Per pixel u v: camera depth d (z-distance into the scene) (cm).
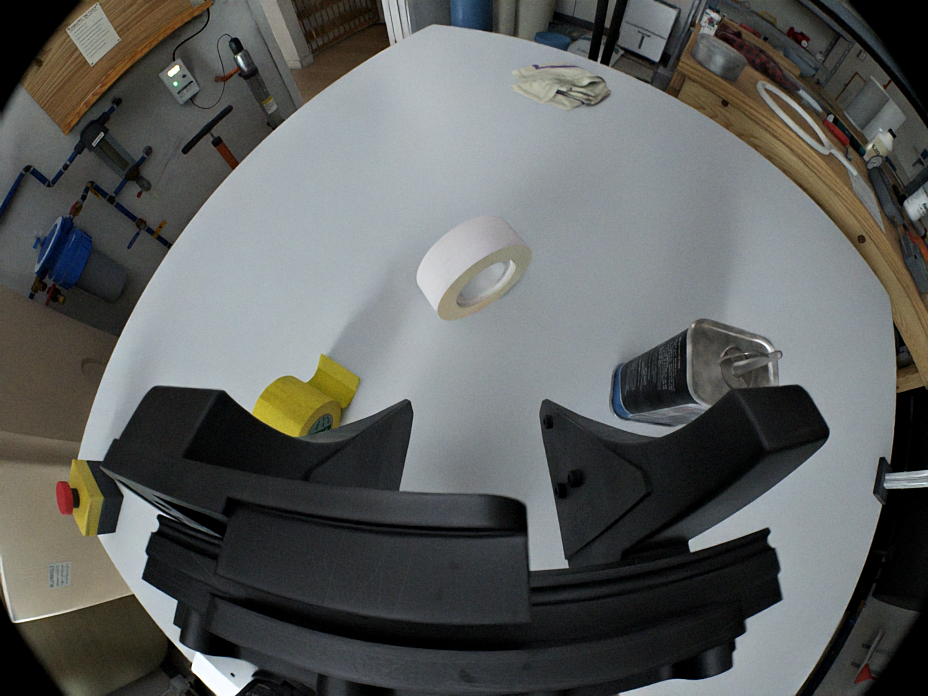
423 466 23.2
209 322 26.8
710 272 26.6
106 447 23.5
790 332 24.8
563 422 11.0
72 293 60.1
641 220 28.2
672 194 29.2
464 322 25.8
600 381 24.3
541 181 29.5
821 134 30.9
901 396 74.4
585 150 30.8
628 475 6.2
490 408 24.1
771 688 13.0
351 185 30.1
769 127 33.6
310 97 163.5
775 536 19.6
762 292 26.0
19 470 15.6
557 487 10.7
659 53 157.3
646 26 141.1
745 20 90.7
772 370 13.6
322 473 6.3
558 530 21.6
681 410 16.1
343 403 24.1
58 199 39.4
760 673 14.5
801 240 28.0
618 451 6.9
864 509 18.0
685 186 29.6
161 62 45.3
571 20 188.6
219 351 26.0
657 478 5.2
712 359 14.0
